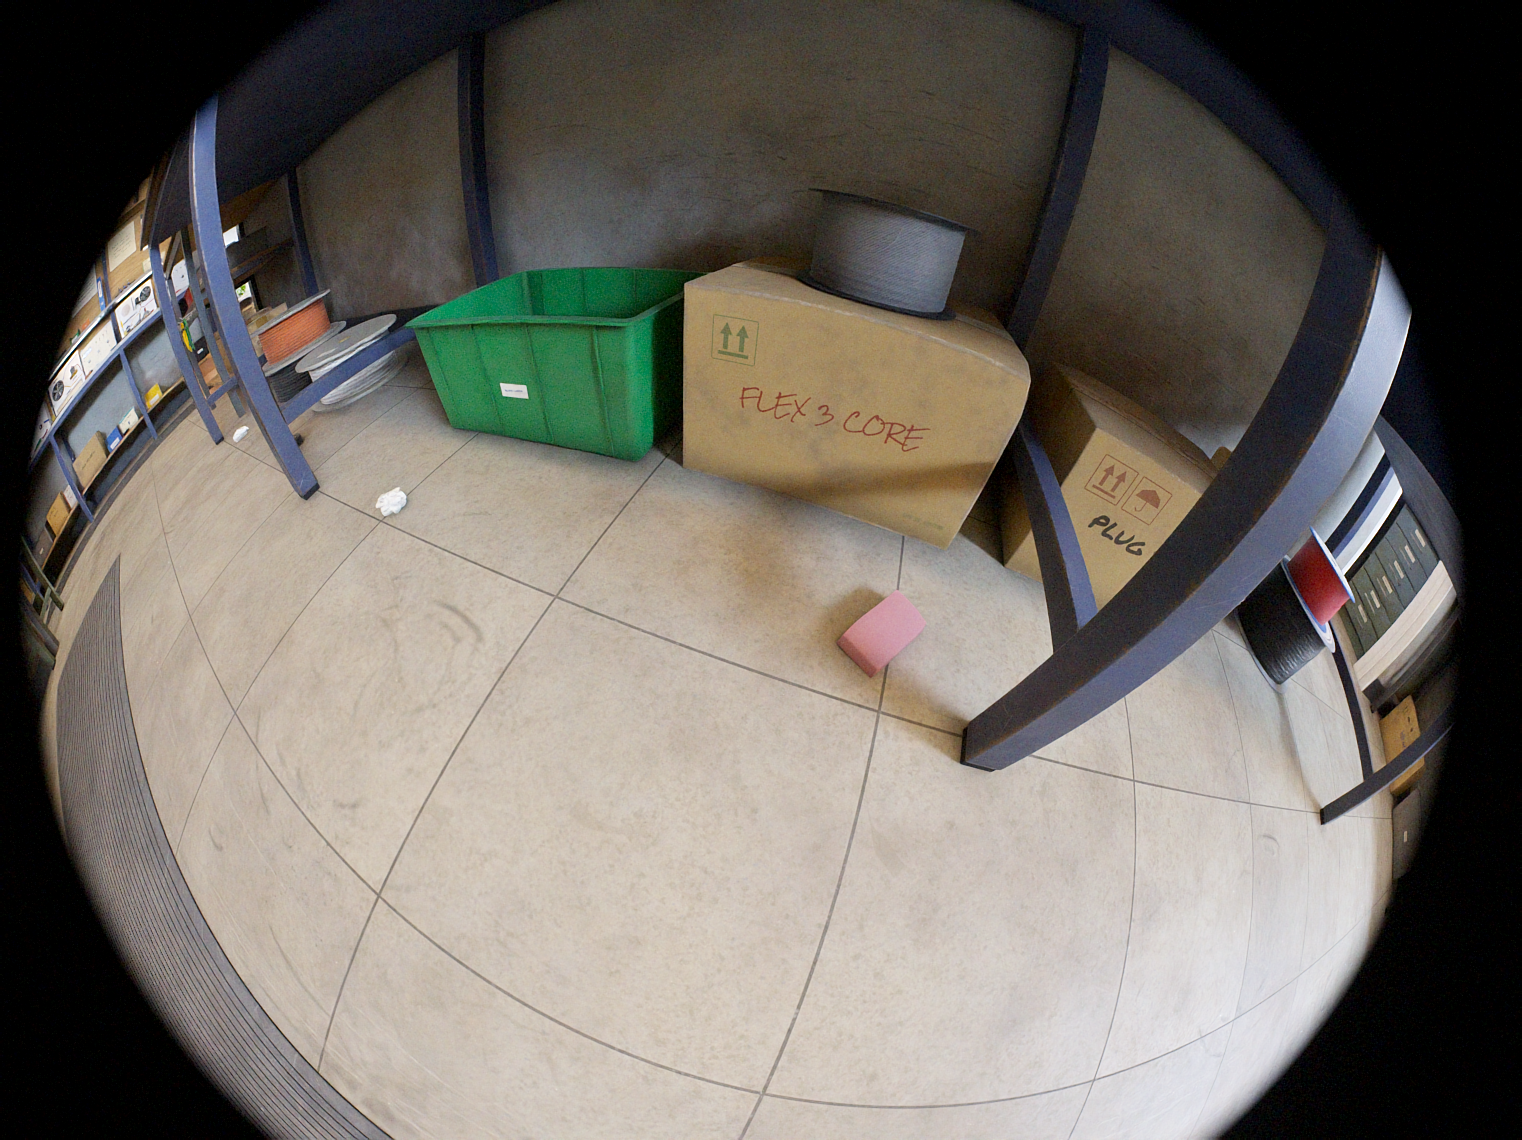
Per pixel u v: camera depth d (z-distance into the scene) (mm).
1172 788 301
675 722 339
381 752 281
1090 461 343
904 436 407
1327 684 395
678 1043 184
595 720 332
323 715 286
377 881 213
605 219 581
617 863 265
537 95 373
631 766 312
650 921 241
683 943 234
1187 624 141
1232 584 114
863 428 419
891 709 360
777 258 505
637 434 510
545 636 376
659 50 305
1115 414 362
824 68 301
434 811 263
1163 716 361
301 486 448
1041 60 164
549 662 360
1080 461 350
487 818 269
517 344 433
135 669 200
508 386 490
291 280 758
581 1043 174
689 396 461
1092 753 335
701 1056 179
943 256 324
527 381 477
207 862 137
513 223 605
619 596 412
